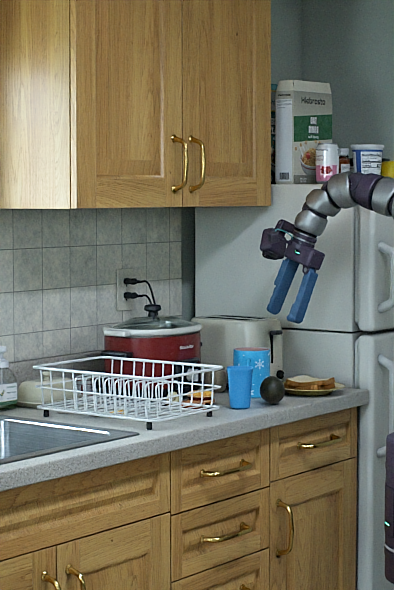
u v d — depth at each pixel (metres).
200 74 3.704
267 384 3.525
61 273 3.753
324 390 3.678
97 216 3.862
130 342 3.579
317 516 3.694
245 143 3.868
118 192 3.441
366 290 3.825
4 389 3.450
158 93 3.564
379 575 3.898
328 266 3.892
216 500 3.324
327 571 3.745
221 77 3.769
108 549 3.011
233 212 4.070
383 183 3.494
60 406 3.535
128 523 3.076
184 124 3.643
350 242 3.847
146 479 3.117
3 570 2.755
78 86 3.310
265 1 3.923
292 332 3.971
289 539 3.516
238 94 3.834
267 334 3.824
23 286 3.637
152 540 3.132
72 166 3.321
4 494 2.751
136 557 3.101
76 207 3.320
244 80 3.855
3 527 2.755
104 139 3.397
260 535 3.480
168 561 3.182
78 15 3.301
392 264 3.806
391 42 4.476
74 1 3.294
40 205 3.385
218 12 3.749
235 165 3.837
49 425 3.241
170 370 3.604
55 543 2.875
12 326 3.609
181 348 3.627
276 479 3.528
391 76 4.482
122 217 3.948
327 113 4.115
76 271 3.800
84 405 3.281
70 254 3.779
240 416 3.373
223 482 3.346
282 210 3.972
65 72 3.319
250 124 3.894
